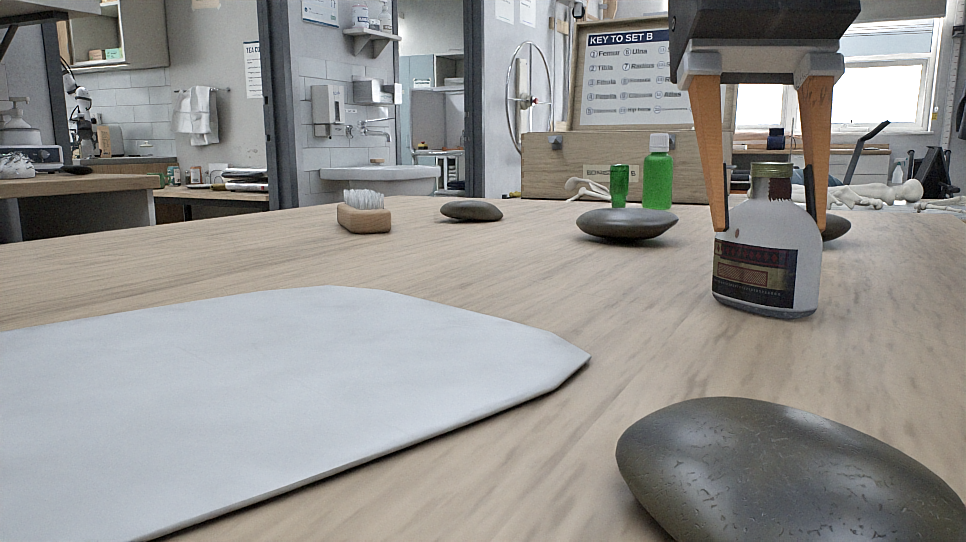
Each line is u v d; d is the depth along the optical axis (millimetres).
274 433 179
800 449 135
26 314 323
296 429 181
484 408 197
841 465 129
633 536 139
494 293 363
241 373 225
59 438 176
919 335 281
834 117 6471
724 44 332
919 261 452
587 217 548
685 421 152
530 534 140
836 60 329
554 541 137
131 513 141
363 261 463
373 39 3477
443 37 7777
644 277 403
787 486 127
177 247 529
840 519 120
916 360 249
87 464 162
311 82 3122
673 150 1989
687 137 1966
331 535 140
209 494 149
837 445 136
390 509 149
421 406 197
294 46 3008
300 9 3022
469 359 239
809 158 326
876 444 140
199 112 3920
